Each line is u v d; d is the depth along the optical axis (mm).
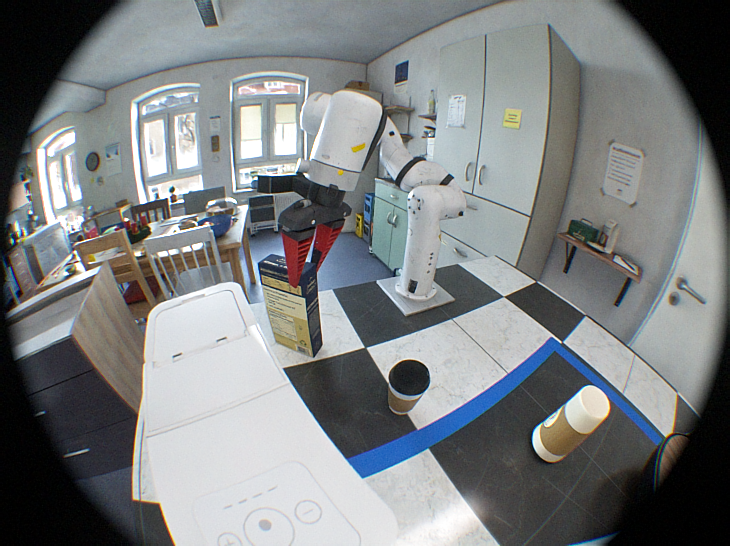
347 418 354
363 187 3130
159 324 157
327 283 2169
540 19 643
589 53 519
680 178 338
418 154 2257
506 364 457
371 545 53
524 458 256
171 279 1245
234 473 76
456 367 460
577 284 1041
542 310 636
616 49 351
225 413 106
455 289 737
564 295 1132
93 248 638
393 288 710
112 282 632
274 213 3221
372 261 2604
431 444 309
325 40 1898
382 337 541
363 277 2297
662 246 514
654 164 465
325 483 81
